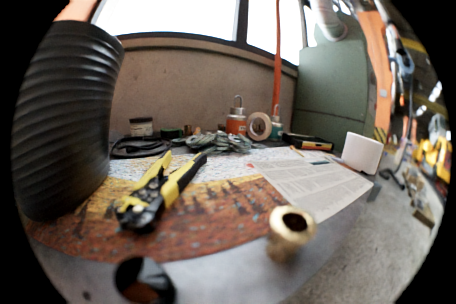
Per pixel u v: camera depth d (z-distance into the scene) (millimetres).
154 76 531
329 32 558
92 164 124
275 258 91
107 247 71
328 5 360
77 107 78
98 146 137
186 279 71
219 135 432
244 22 585
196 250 100
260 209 162
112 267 56
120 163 241
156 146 363
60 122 58
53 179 54
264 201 179
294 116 954
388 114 1885
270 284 70
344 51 462
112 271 52
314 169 295
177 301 51
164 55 510
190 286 66
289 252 84
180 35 488
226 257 97
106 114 150
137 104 540
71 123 75
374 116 659
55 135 54
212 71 648
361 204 154
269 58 742
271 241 96
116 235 88
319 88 714
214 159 316
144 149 329
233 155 353
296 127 950
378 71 1778
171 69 555
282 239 80
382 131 2176
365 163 277
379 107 2134
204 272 81
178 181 170
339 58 514
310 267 80
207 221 137
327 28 528
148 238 100
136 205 110
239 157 342
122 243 83
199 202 167
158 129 631
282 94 897
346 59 473
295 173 269
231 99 751
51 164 51
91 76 84
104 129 151
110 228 93
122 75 449
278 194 196
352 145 319
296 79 912
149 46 438
